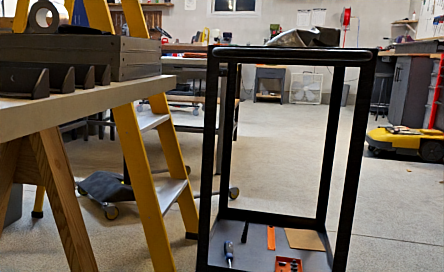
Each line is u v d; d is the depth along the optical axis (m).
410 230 1.998
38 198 1.997
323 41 1.351
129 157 1.362
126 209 2.168
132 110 1.330
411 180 2.823
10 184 1.224
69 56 0.813
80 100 0.569
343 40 6.992
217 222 1.701
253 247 1.497
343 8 6.753
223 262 1.383
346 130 4.691
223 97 2.698
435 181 2.815
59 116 0.517
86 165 2.977
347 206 1.118
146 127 1.417
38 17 1.016
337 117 1.555
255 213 1.733
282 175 2.859
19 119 0.436
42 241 1.781
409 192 2.568
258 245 1.514
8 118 0.418
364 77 1.037
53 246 1.738
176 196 1.577
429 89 4.276
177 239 1.835
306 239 1.565
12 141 1.145
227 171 1.731
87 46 0.798
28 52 0.836
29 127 0.456
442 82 3.687
